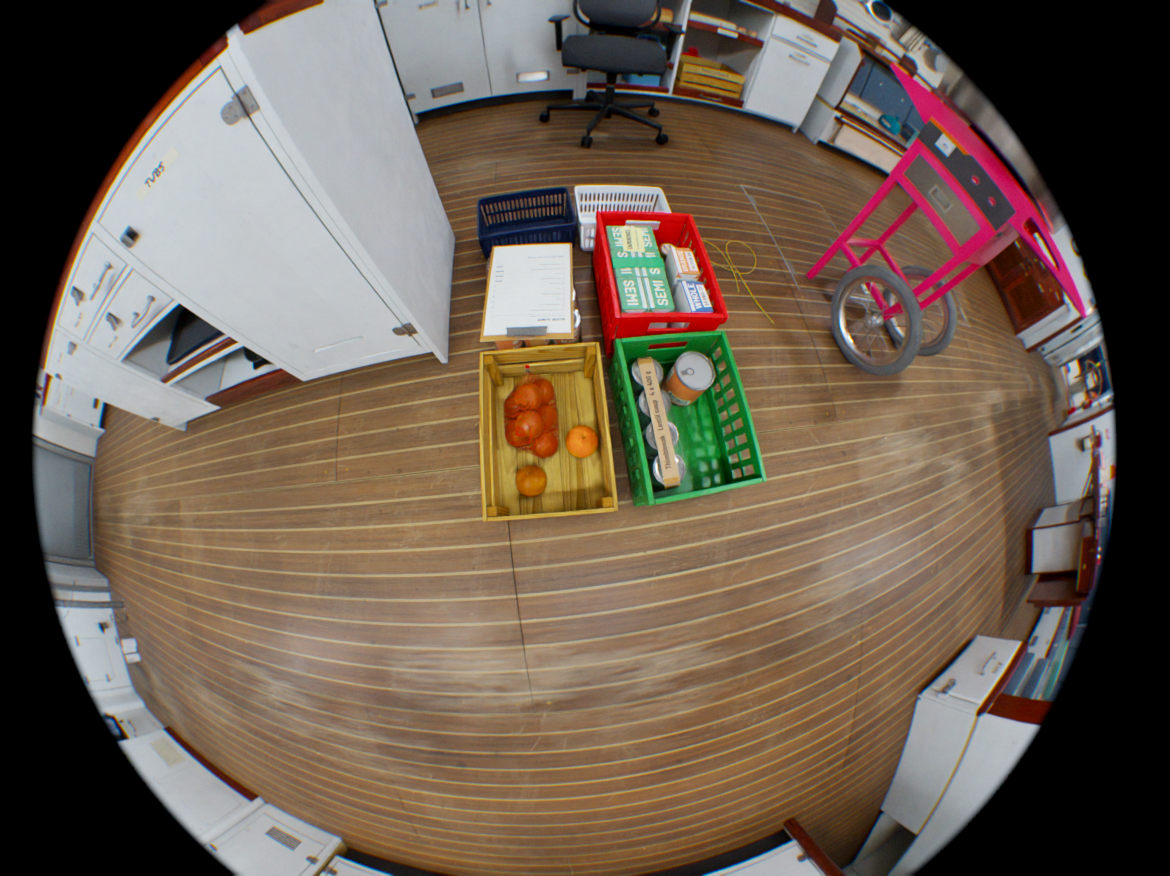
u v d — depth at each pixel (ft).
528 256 2.580
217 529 2.366
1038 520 2.159
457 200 3.253
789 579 2.402
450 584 2.380
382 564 2.394
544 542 2.465
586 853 1.745
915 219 3.886
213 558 2.290
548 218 3.120
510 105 3.926
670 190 3.332
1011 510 2.478
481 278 2.969
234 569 2.288
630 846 1.769
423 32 2.022
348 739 1.985
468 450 2.606
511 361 2.422
